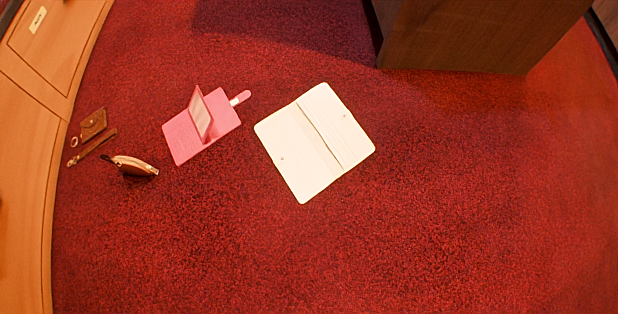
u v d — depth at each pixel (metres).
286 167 0.520
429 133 0.553
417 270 0.452
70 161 0.513
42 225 0.420
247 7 0.686
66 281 0.410
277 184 0.512
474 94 0.595
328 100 0.570
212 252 0.463
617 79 0.692
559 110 0.591
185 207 0.492
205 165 0.524
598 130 0.572
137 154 0.530
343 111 0.561
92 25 0.634
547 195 0.496
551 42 0.471
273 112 0.567
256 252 0.466
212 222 0.483
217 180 0.513
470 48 0.532
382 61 0.584
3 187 0.303
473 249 0.461
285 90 0.586
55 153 0.499
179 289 0.433
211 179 0.513
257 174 0.519
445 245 0.467
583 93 0.628
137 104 0.576
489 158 0.533
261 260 0.461
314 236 0.478
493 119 0.570
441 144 0.544
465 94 0.593
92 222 0.468
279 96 0.581
